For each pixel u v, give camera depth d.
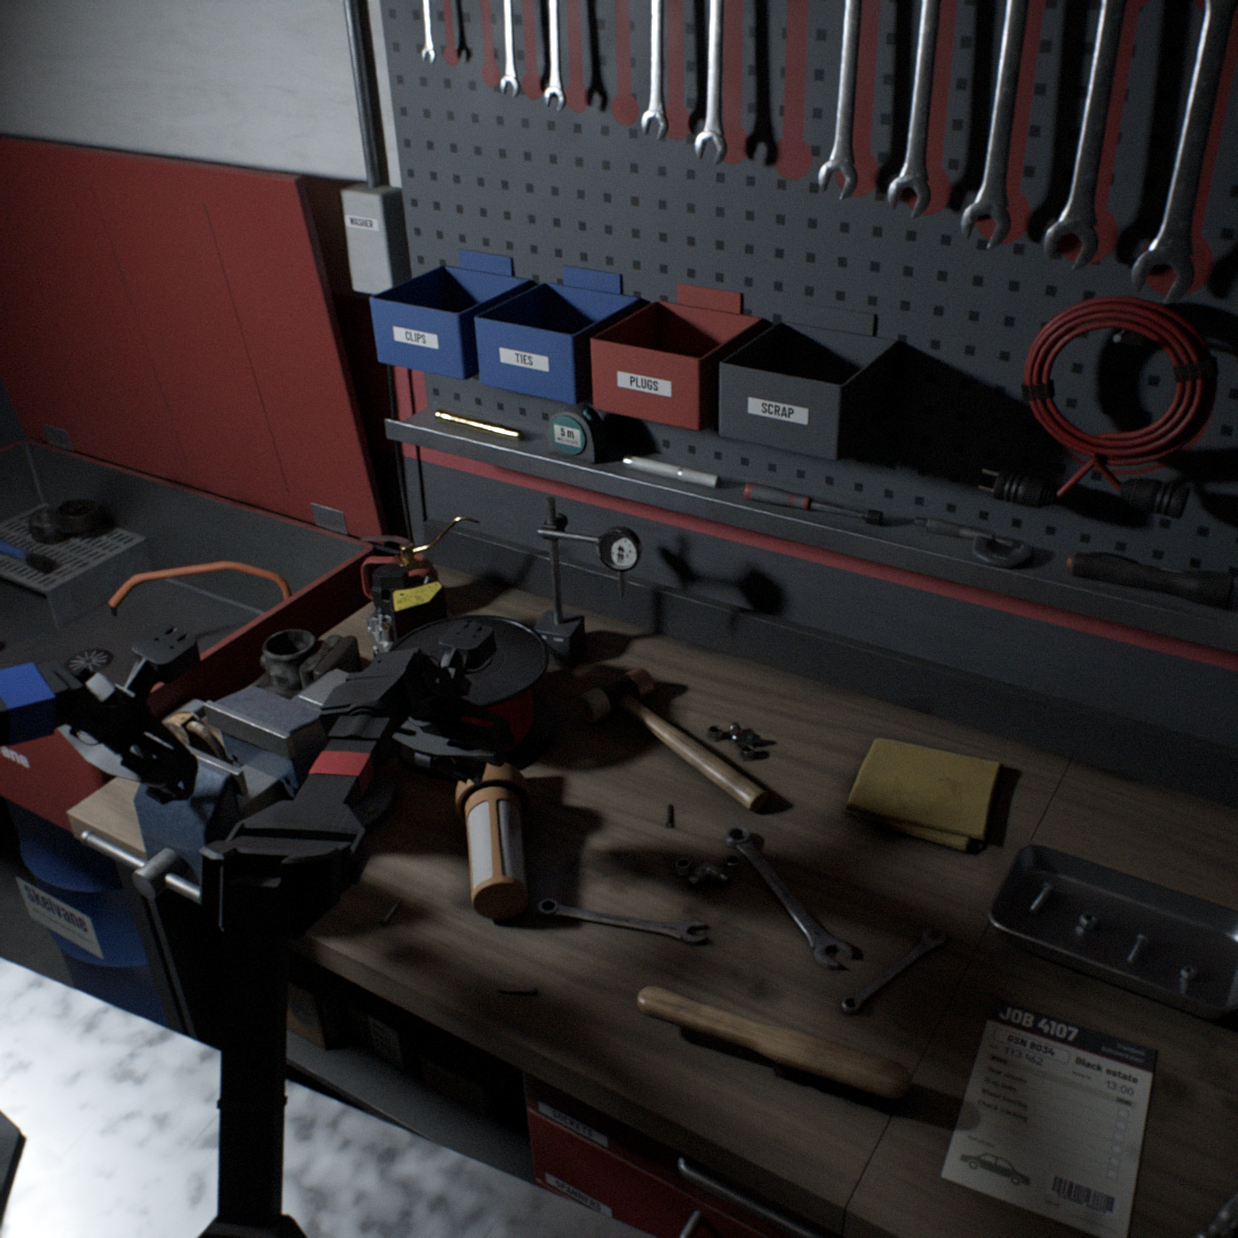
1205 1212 1.045
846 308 1.422
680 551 1.760
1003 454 1.403
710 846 1.435
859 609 1.645
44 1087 1.217
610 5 1.404
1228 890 1.350
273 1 1.694
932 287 1.357
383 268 1.743
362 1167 1.133
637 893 1.376
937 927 1.320
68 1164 1.145
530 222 1.596
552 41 1.418
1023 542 1.425
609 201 1.521
